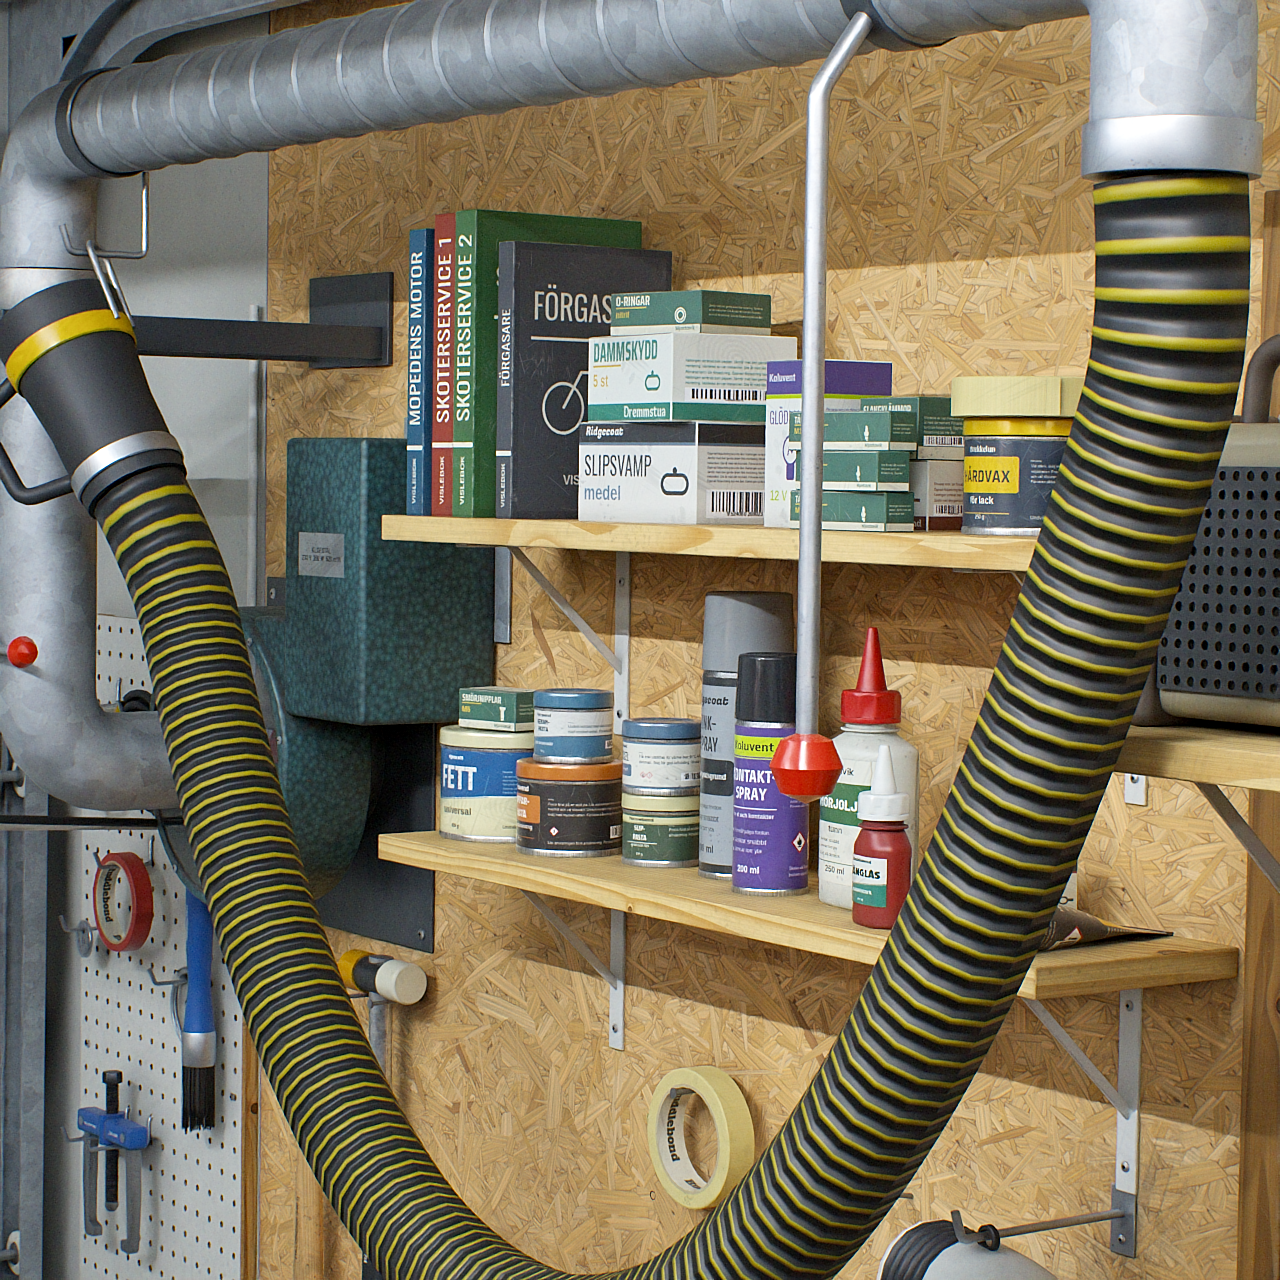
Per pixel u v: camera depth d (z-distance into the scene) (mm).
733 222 2267
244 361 2893
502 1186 2551
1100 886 1964
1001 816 1565
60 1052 3258
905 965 1622
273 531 2853
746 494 2128
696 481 2099
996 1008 1626
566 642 2458
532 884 2202
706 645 2142
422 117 2041
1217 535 1636
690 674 2322
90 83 2416
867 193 2141
